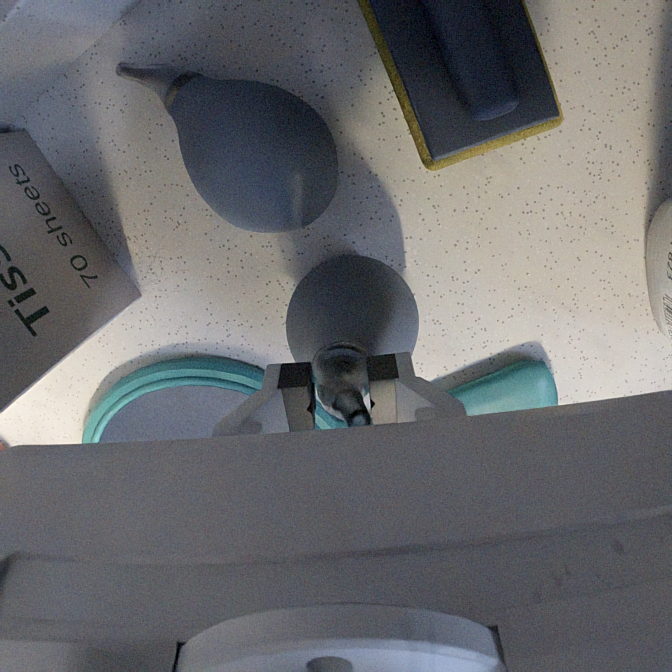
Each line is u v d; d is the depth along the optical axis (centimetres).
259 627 6.7
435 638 6.6
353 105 22.8
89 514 10.4
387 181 24.1
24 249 20.5
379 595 8.6
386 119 23.0
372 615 6.7
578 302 25.6
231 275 26.6
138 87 23.1
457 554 9.2
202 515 10.3
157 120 23.7
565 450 10.8
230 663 6.6
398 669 6.7
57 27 18.6
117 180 25.0
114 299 24.9
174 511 10.4
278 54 22.1
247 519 10.1
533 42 19.2
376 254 25.6
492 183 23.7
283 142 18.4
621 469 10.1
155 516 10.3
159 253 26.4
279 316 27.3
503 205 24.1
